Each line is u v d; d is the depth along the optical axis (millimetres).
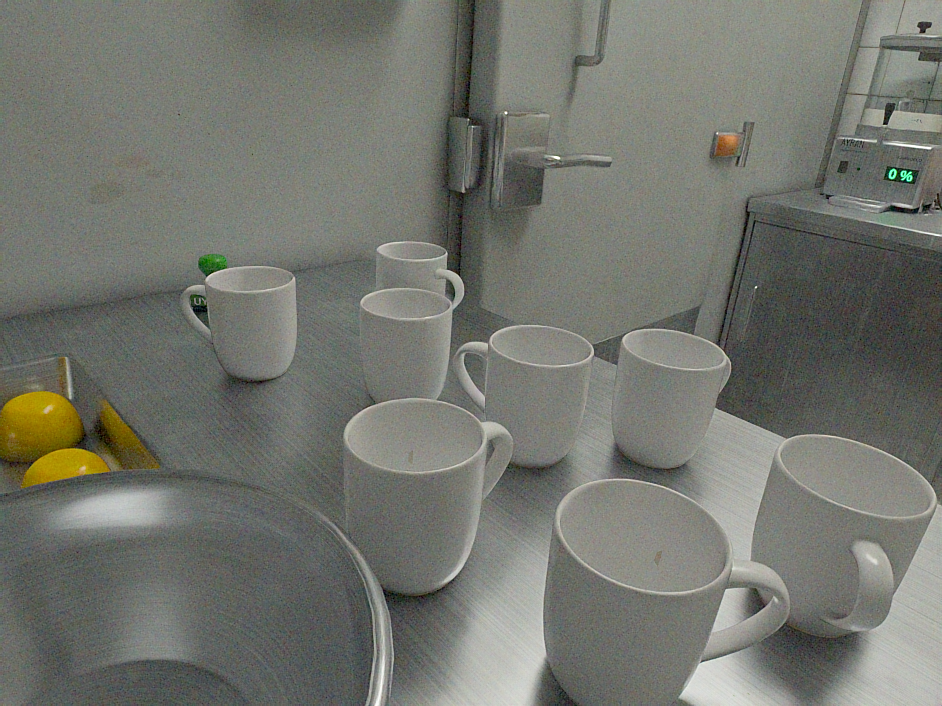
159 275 807
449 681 315
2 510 292
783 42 1713
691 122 1390
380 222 1013
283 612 301
